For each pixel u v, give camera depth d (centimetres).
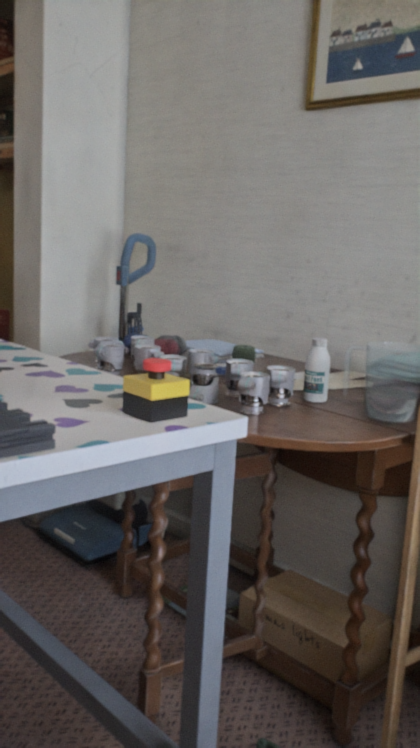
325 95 192.0
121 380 122.6
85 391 112.7
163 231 248.4
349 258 192.4
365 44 181.6
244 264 221.2
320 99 193.3
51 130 237.7
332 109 192.2
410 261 179.0
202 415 101.9
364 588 145.9
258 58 209.7
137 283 261.9
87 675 137.3
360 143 186.7
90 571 225.5
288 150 204.5
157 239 251.2
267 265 214.3
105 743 150.4
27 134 242.8
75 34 237.6
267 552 163.0
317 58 192.8
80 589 213.9
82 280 256.4
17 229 253.6
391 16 175.6
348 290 193.5
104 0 242.8
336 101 189.3
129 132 257.5
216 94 223.7
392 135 179.6
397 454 147.7
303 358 207.2
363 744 154.5
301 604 179.0
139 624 196.7
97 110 248.4
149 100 247.8
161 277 251.4
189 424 96.6
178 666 155.3
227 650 162.6
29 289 251.0
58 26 232.9
